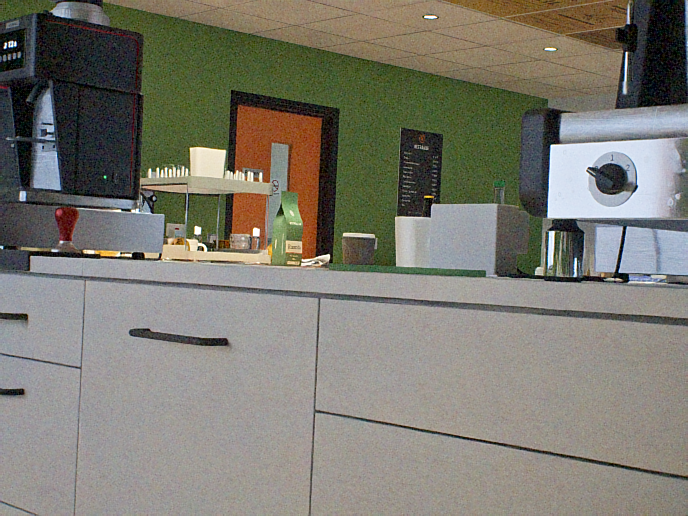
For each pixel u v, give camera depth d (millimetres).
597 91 9918
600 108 10077
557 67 8866
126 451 1882
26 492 2115
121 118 2585
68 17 2551
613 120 1253
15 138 2537
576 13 7071
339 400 1523
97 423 1949
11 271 2230
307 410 1568
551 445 1274
